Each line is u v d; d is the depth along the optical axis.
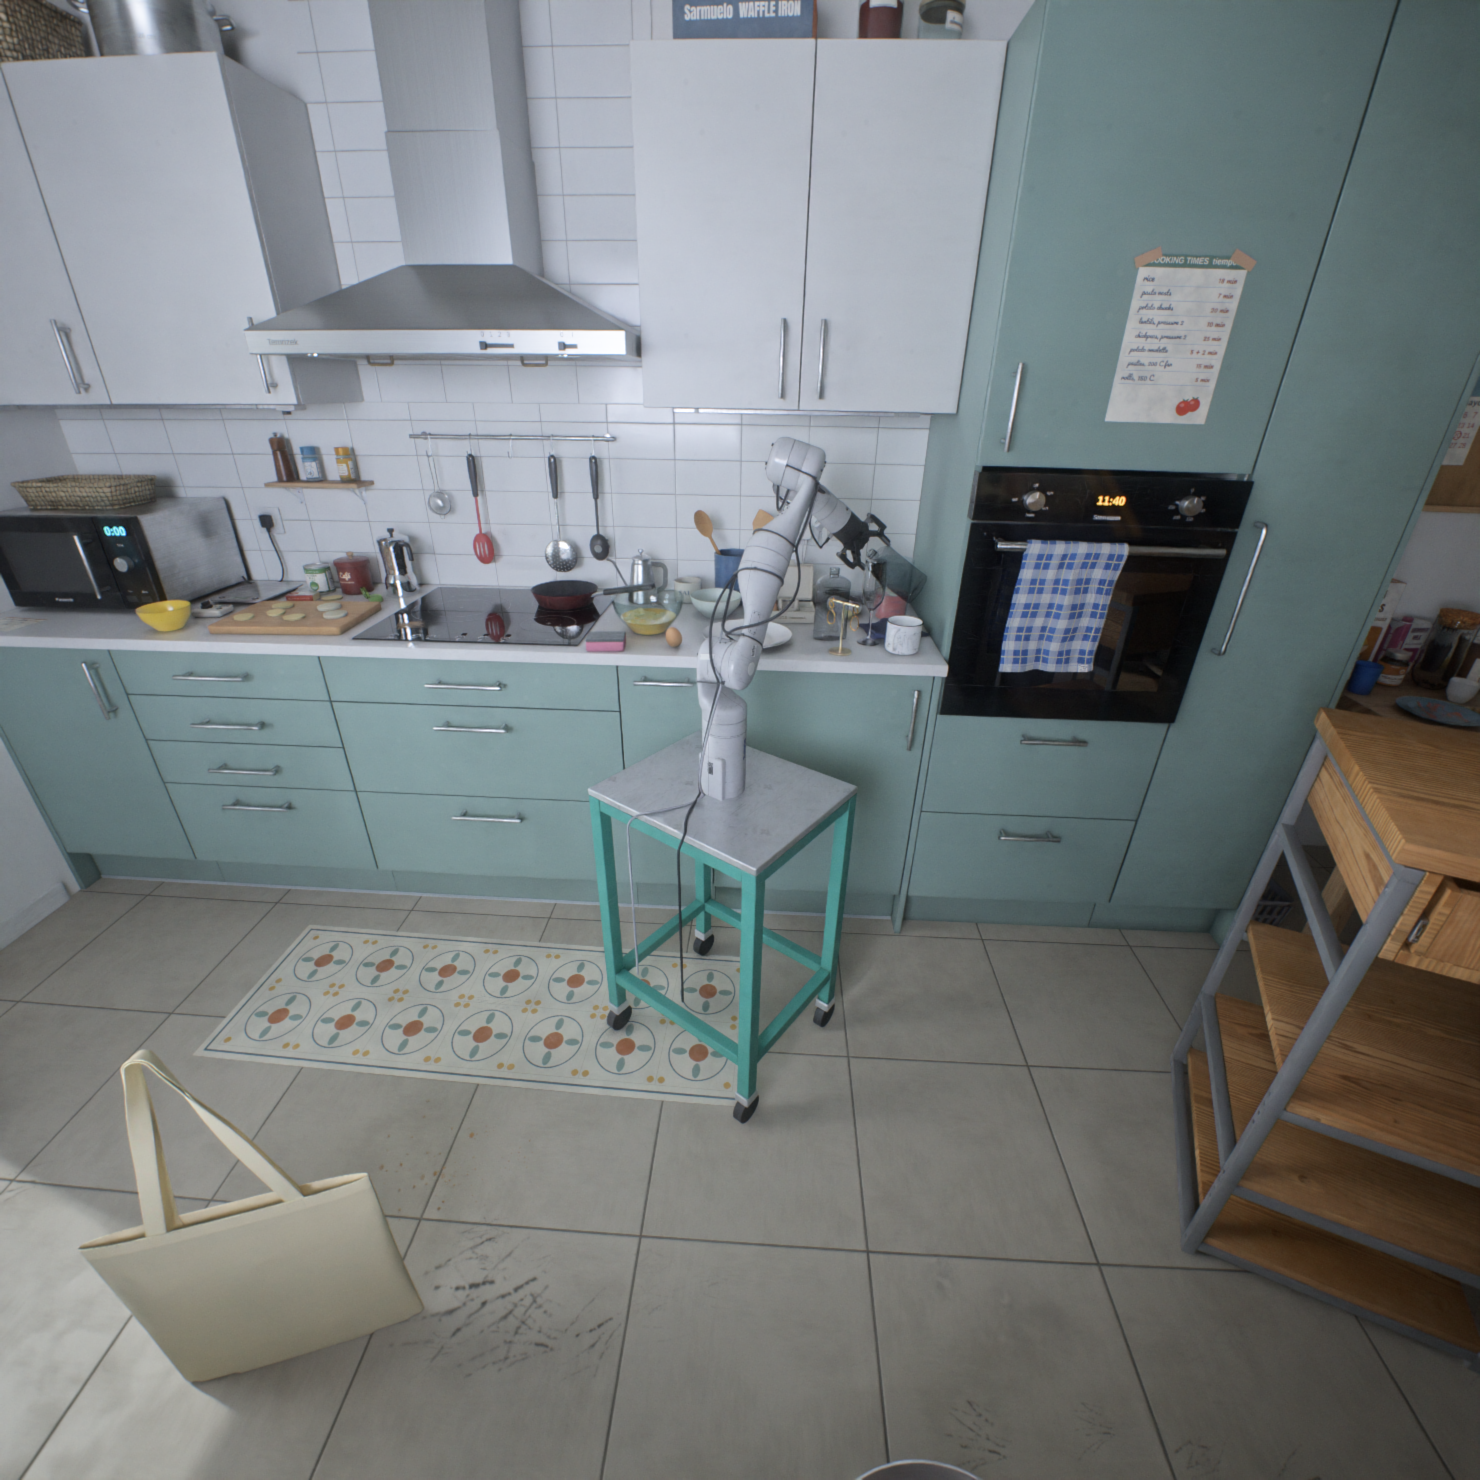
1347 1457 1.065
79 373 1.748
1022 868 1.996
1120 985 1.956
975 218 1.504
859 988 1.937
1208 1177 1.407
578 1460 1.062
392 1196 1.415
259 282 1.634
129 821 2.104
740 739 1.394
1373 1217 1.156
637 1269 1.305
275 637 1.800
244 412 2.074
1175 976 1.988
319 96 1.713
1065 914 2.147
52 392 1.772
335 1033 1.768
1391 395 1.398
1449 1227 1.139
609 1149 1.515
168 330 1.692
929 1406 1.128
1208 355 1.385
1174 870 1.971
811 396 1.687
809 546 2.169
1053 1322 1.234
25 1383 1.119
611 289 1.878
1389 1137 1.061
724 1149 1.519
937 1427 1.104
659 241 1.557
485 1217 1.383
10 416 1.972
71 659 1.854
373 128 1.738
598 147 1.735
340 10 1.633
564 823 2.013
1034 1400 1.135
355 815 2.043
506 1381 1.149
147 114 1.491
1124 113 1.220
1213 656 1.675
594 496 2.073
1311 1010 1.282
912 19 1.595
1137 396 1.427
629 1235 1.359
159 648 1.780
